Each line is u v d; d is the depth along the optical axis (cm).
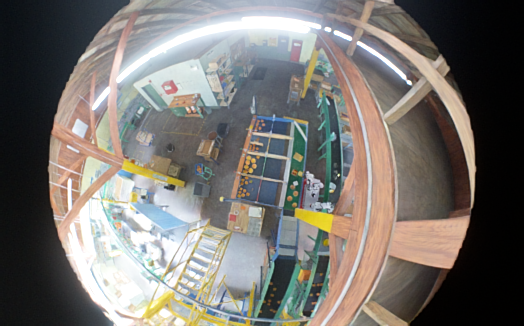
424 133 51.8
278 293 154.2
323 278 197.9
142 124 457.8
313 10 99.9
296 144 289.8
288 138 291.2
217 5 84.8
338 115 363.2
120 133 343.0
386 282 21.9
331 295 50.8
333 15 59.4
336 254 80.5
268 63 548.5
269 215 341.4
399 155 42.6
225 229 330.2
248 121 425.4
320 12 104.2
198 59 215.1
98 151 65.8
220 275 285.0
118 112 335.6
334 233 90.8
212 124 426.3
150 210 215.2
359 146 80.7
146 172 194.1
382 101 55.1
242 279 282.9
